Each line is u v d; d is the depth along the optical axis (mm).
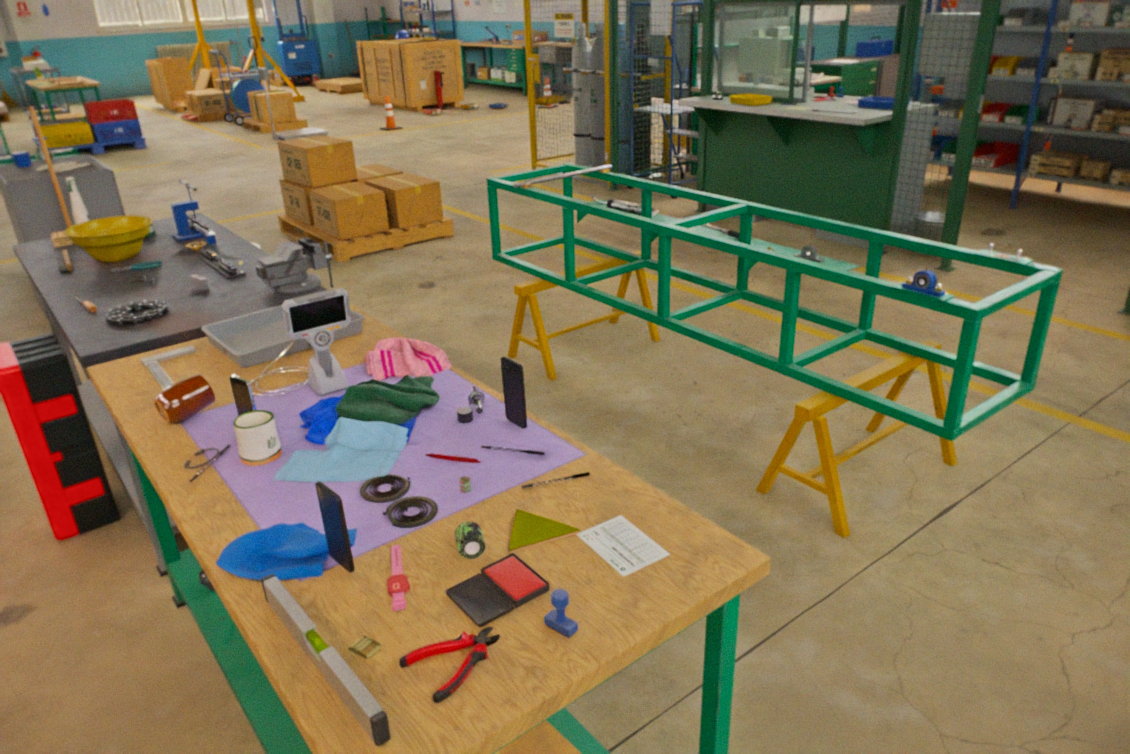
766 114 5769
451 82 13597
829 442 2808
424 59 13174
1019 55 6693
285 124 12003
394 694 1196
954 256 2864
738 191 6588
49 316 3654
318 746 1118
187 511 1644
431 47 13160
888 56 9033
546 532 1526
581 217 4597
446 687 1182
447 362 2219
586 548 1491
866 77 8672
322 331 2058
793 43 5795
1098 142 6427
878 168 5558
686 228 3218
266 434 1779
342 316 2077
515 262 4224
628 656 1272
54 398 2827
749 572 1420
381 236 6146
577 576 1421
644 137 8070
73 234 3254
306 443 1876
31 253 3409
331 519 1421
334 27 19062
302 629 1255
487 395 2065
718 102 6140
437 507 1615
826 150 5836
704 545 1486
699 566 1433
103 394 2155
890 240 3042
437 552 1495
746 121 6321
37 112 13649
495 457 1790
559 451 1803
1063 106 6319
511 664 1241
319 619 1346
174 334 2534
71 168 4819
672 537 1511
